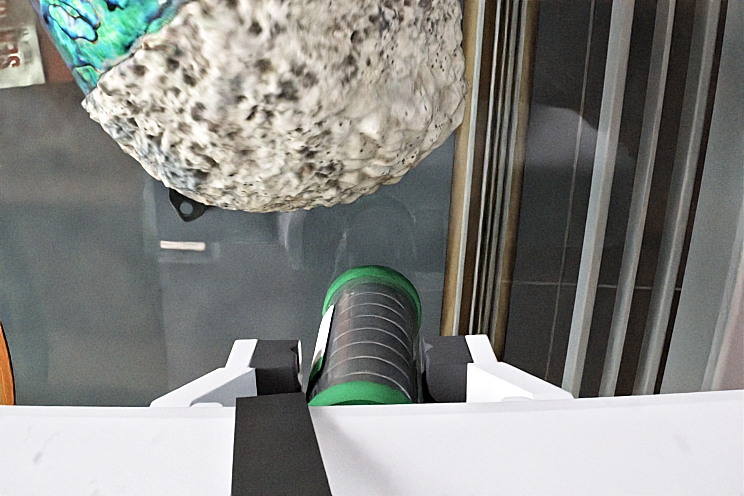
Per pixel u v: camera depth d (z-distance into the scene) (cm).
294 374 15.3
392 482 9.8
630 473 9.8
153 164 16.7
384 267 20.3
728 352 21.0
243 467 9.0
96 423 11.3
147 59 14.7
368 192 18.3
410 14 15.5
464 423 11.2
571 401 11.8
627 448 10.3
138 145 16.3
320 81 15.0
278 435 10.2
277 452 9.5
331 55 14.8
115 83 15.2
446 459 10.3
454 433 10.9
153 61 14.7
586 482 9.6
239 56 14.5
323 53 14.7
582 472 9.9
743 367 21.1
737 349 20.9
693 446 10.3
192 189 16.8
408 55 15.8
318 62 14.8
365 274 19.9
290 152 16.0
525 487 9.6
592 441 10.6
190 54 14.6
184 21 14.4
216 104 15.1
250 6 14.2
